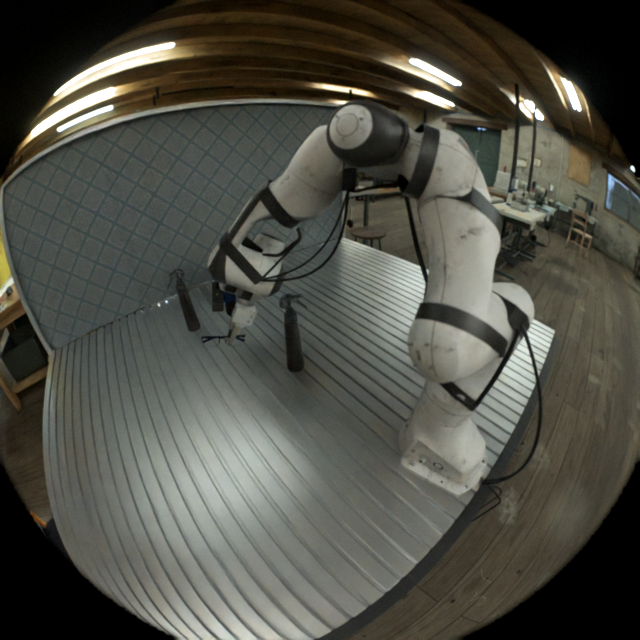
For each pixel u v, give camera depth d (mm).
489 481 461
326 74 3497
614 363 1482
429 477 484
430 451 473
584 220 4155
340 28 1663
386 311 999
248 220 503
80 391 678
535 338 831
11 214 480
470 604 535
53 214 648
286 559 370
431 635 434
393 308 1014
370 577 342
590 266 3298
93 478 448
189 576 317
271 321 968
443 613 538
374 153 314
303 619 267
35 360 1413
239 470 523
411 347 344
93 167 685
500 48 1402
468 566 710
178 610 239
